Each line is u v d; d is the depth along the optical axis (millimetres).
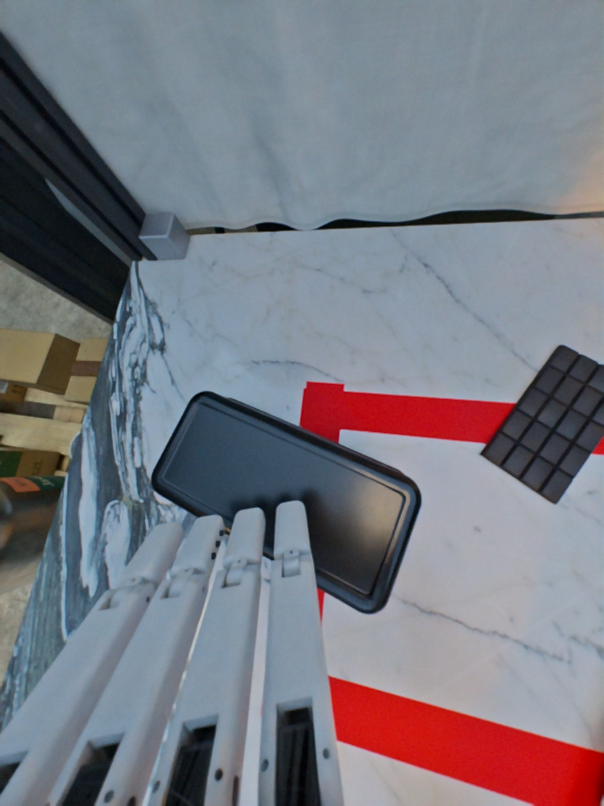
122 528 265
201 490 170
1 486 517
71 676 66
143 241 314
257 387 277
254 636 76
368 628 211
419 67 181
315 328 282
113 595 89
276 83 194
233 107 221
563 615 192
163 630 73
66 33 188
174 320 316
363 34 173
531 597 198
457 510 219
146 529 261
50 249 783
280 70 187
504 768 179
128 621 81
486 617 200
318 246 306
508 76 186
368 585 142
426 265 277
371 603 139
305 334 282
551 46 171
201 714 55
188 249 339
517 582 201
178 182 288
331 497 156
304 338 281
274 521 158
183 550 104
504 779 178
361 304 279
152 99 220
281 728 52
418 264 279
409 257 283
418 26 165
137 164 271
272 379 276
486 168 244
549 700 183
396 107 204
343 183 270
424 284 272
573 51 172
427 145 224
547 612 194
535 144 221
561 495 204
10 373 781
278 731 53
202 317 310
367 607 139
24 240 728
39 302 1366
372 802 186
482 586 205
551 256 257
